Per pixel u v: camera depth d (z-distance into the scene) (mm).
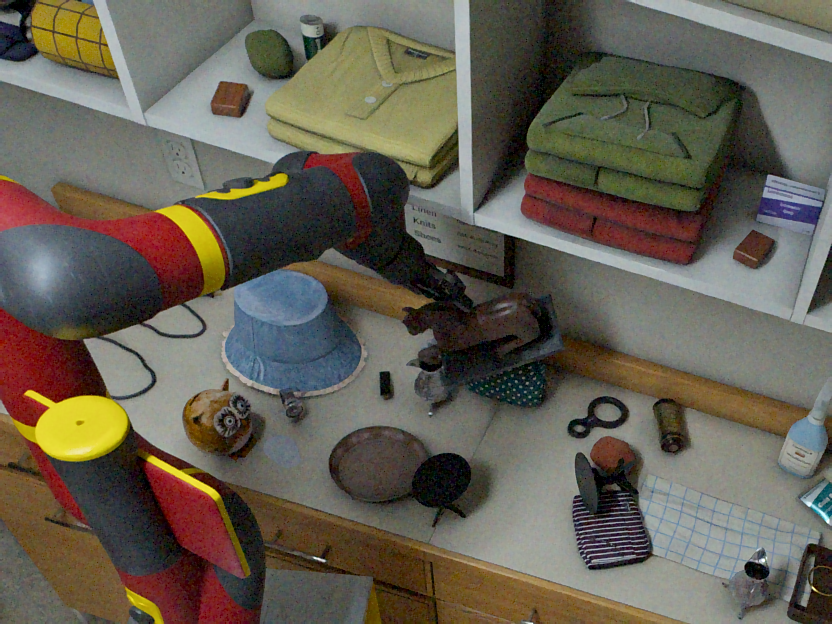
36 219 824
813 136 1419
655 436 1845
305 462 1665
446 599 1755
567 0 1349
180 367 1742
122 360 1728
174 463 1167
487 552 1621
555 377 1892
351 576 1537
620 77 1307
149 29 1272
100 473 906
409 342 1879
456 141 1350
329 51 1370
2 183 849
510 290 1812
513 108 1339
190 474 1158
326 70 1344
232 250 929
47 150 1820
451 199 1313
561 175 1228
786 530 1757
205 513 960
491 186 1346
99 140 1769
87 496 929
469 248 1745
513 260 1739
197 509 961
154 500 989
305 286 1721
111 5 1194
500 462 1741
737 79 1379
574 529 1681
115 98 1316
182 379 1726
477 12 1102
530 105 1415
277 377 1726
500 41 1207
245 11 1464
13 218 819
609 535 1658
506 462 1743
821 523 1788
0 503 1898
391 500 1650
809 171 1465
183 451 1635
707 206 1315
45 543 1997
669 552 1684
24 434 1080
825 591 1690
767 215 1395
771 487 1819
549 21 1379
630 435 1835
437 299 1445
